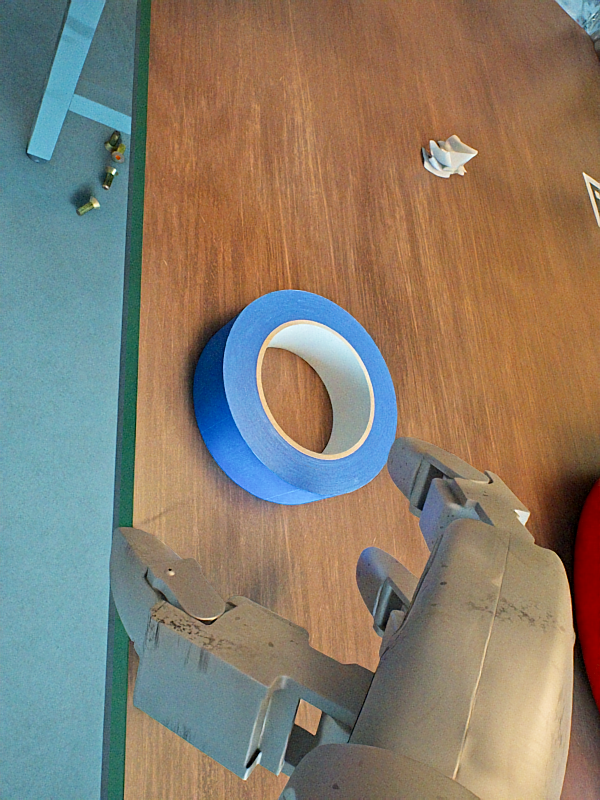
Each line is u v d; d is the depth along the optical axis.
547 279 0.594
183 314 0.306
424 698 0.103
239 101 0.388
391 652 0.117
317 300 0.321
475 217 0.541
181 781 0.234
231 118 0.378
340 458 0.294
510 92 0.698
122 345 0.347
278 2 0.455
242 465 0.276
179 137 0.345
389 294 0.422
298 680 0.120
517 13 0.811
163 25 0.367
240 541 0.285
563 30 0.927
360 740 0.101
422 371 0.417
